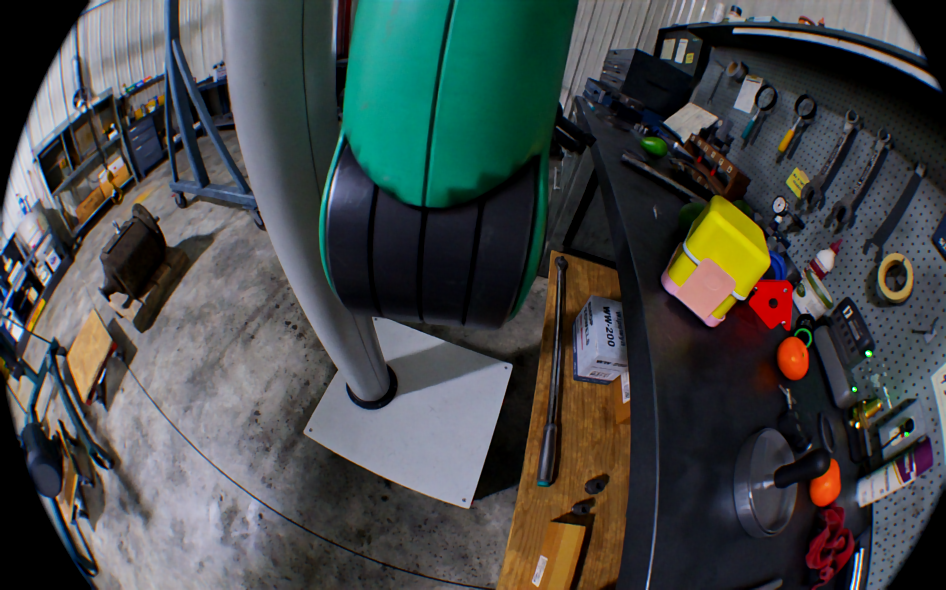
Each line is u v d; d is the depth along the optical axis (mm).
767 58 520
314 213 275
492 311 117
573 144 452
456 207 96
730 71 761
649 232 415
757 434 183
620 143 780
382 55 64
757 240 232
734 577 98
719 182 854
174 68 551
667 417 211
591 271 1426
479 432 732
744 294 243
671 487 168
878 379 174
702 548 127
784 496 141
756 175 731
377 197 92
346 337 460
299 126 198
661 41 1587
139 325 763
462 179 87
